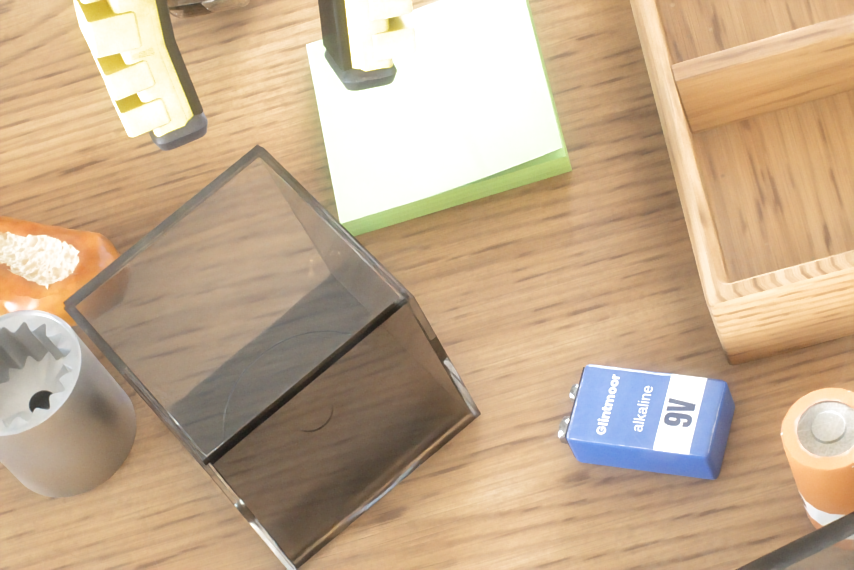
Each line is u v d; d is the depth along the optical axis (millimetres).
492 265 774
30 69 868
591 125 790
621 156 781
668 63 748
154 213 821
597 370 724
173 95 585
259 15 852
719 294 700
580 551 716
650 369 740
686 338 742
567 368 748
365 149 798
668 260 757
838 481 660
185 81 586
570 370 747
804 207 745
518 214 781
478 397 751
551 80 804
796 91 758
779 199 749
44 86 862
